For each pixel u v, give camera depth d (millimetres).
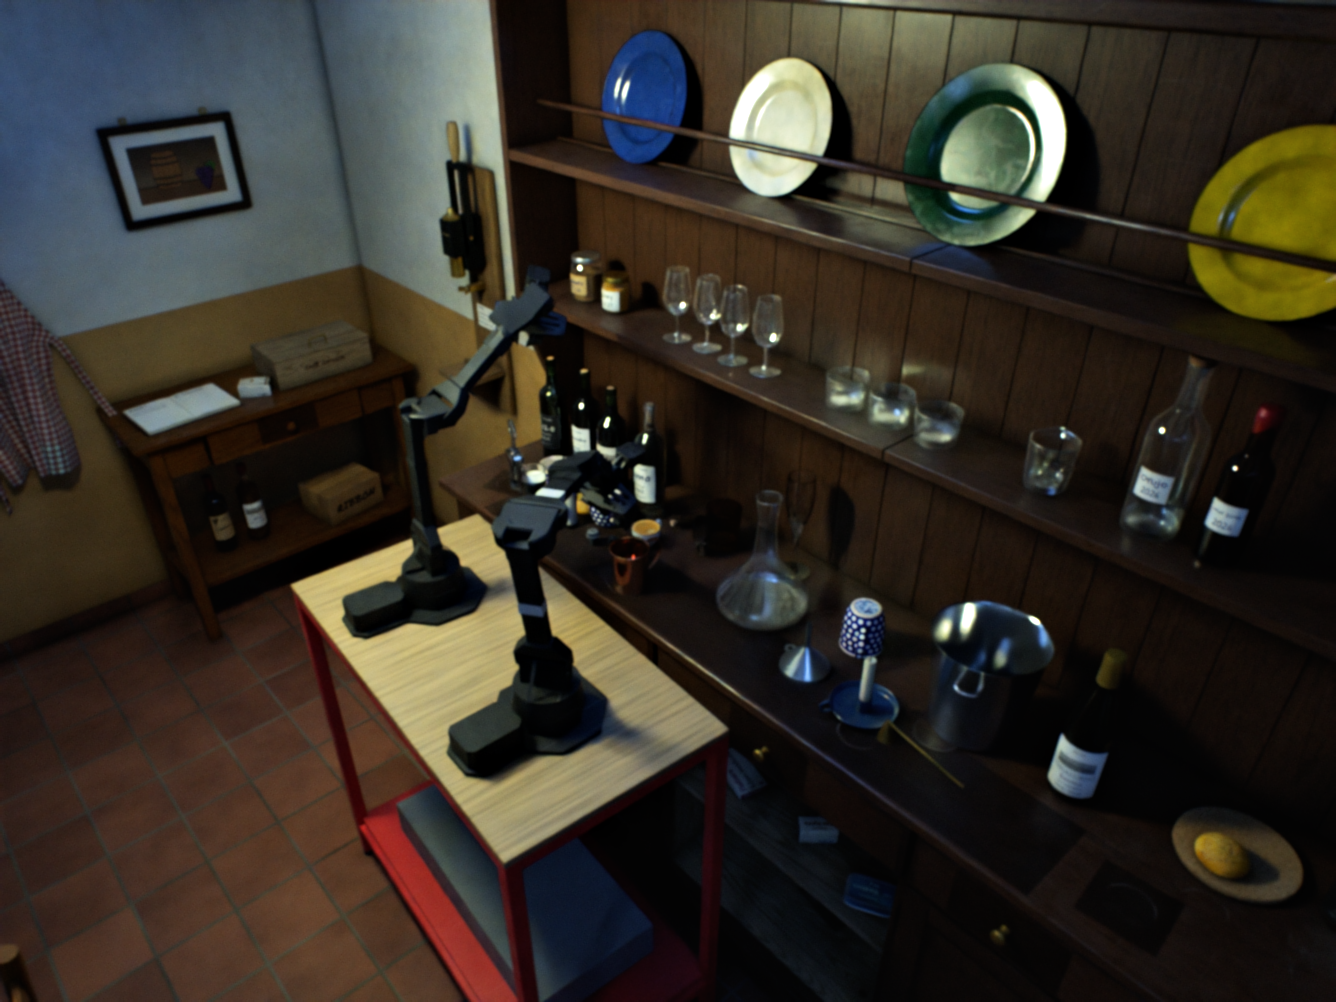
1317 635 1239
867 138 1679
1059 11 1161
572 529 2306
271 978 2307
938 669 1643
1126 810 1576
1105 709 1488
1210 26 1050
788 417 1822
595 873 2249
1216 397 1398
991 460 1634
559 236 2387
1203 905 1426
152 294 3127
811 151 1726
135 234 3021
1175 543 1418
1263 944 1372
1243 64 1222
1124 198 1392
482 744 1628
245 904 2479
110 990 2288
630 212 2234
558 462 1735
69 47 2713
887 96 1620
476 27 2472
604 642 1929
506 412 3072
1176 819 1559
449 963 2189
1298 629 1251
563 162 2067
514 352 2940
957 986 1674
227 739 2971
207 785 2817
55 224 2868
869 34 1602
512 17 2066
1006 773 1646
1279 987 1318
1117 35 1319
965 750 1692
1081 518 1478
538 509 1514
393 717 1761
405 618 1990
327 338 3323
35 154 2764
